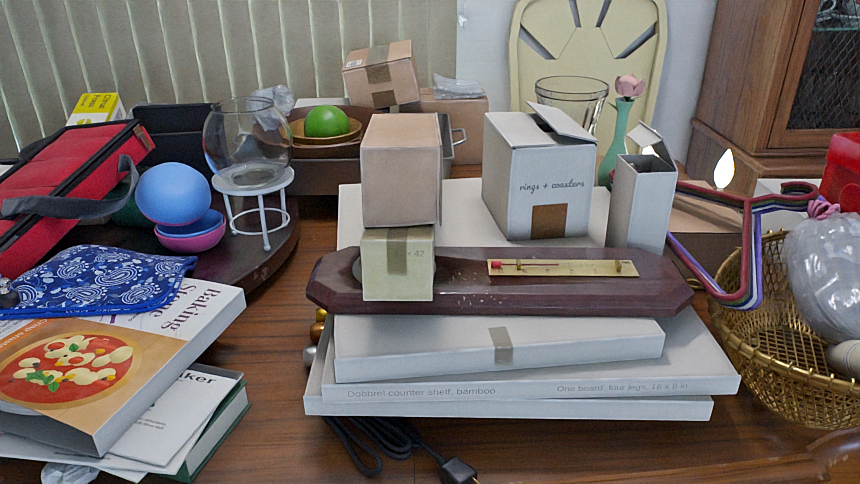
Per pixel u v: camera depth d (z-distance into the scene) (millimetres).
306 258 1041
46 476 605
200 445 644
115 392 627
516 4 1778
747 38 1657
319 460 655
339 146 1098
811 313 723
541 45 1858
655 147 785
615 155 1256
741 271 713
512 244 821
